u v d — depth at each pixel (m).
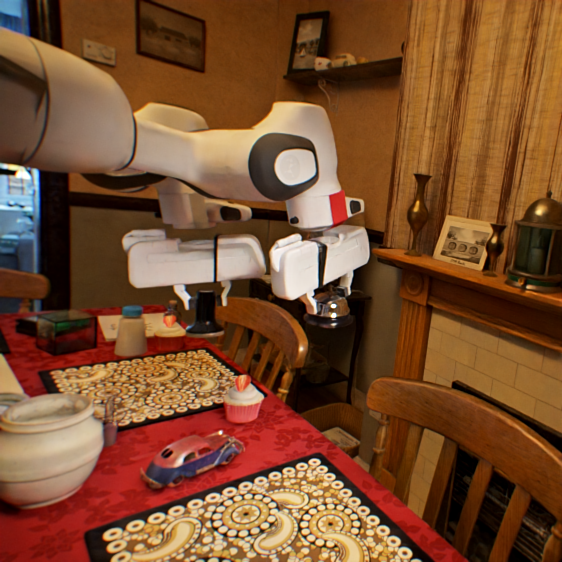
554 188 1.287
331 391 2.777
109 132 0.462
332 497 0.710
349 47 2.570
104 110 0.455
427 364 1.647
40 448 0.626
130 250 0.774
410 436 0.936
